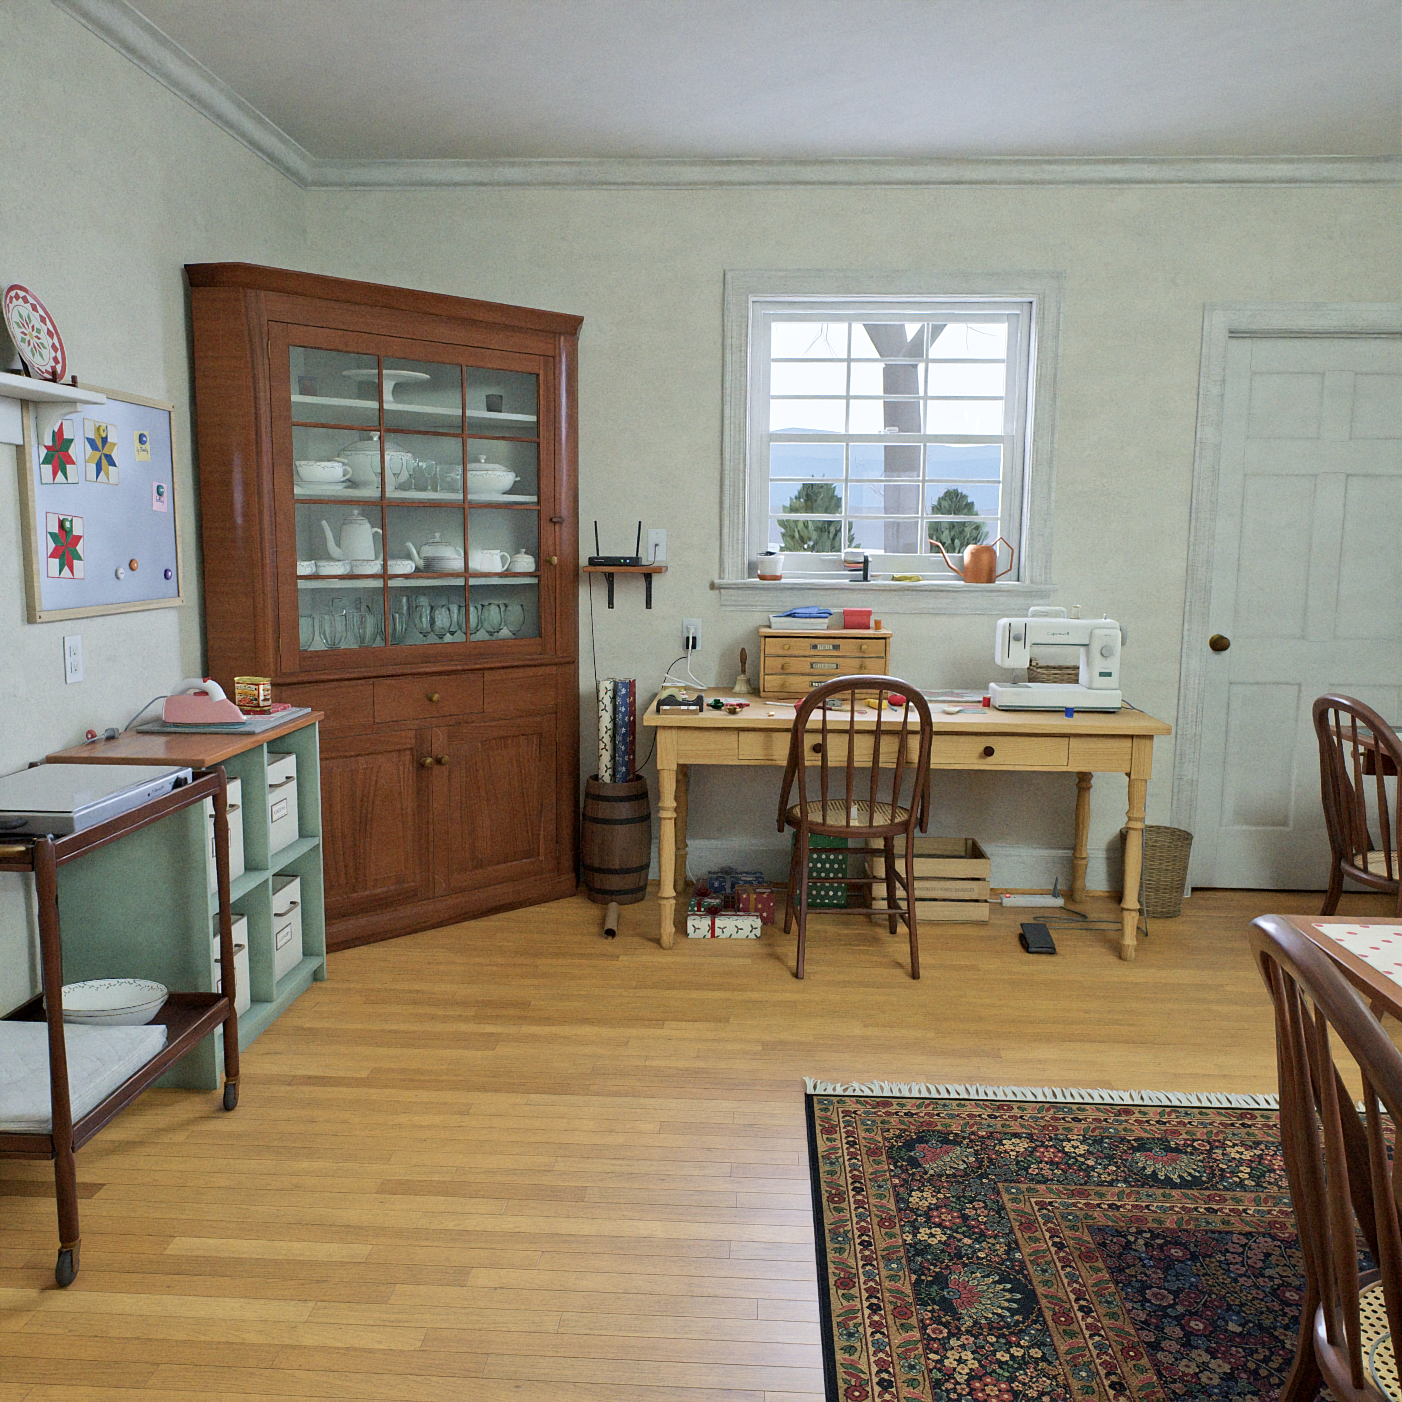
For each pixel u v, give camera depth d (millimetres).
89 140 2955
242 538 3499
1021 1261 2207
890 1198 2414
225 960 2719
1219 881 4571
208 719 3086
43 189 2772
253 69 3408
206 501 3490
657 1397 1857
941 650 4423
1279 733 4488
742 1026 3263
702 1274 2167
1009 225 4210
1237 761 4510
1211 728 4494
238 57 3322
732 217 4254
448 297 3787
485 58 3311
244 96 3621
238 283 3389
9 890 2692
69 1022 2545
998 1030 3255
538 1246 2247
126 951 2824
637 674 4492
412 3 2971
